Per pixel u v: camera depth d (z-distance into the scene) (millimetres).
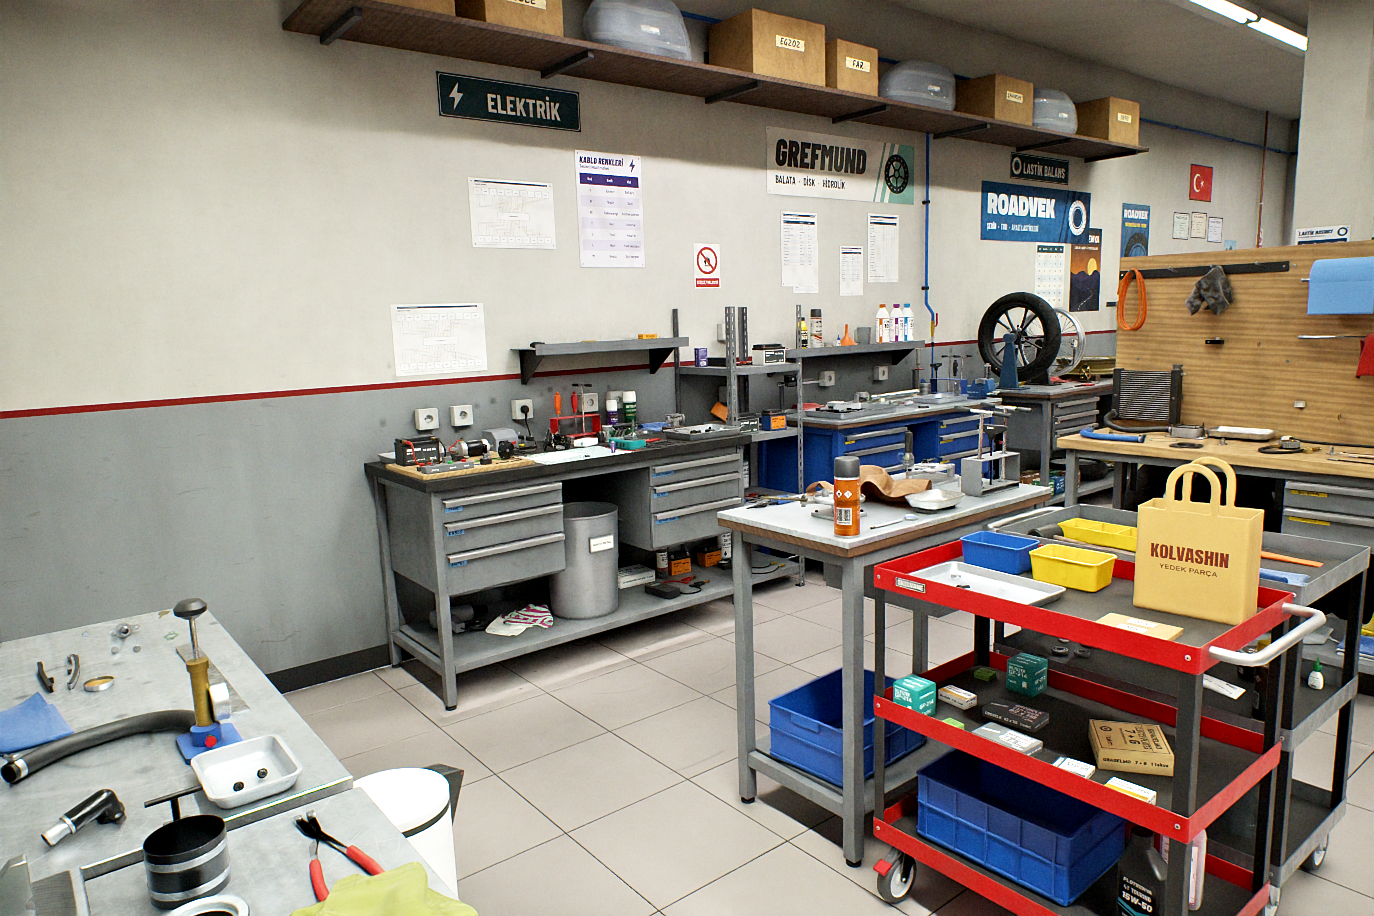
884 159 5527
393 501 3667
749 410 5049
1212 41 6457
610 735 3163
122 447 3179
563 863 2428
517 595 4244
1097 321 7377
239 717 1361
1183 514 1819
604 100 4250
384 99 3615
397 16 3246
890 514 2471
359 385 3675
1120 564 2106
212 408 3345
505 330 4058
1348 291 3288
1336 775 2256
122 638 1732
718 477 4093
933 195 5868
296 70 3400
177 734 1310
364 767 2992
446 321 3876
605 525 3848
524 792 2800
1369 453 3275
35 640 1737
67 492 3091
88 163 3029
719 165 4726
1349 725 2200
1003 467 2759
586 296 4304
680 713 3319
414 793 1977
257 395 3437
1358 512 3093
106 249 3086
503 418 4099
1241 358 3742
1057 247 6873
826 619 4278
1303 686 2242
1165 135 7765
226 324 3344
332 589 3696
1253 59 6984
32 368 2993
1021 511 2695
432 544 3311
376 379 3716
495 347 4036
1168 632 1725
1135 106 6631
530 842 2530
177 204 3204
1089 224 7127
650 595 4185
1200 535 1801
